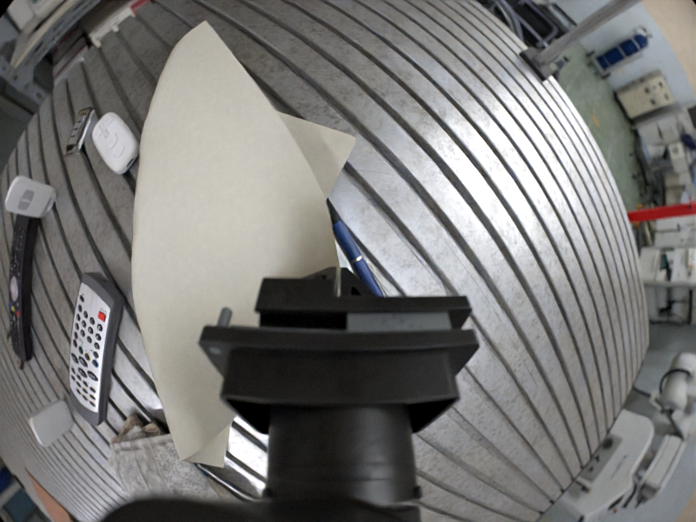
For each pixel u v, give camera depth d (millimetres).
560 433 269
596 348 280
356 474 59
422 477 226
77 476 125
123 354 168
